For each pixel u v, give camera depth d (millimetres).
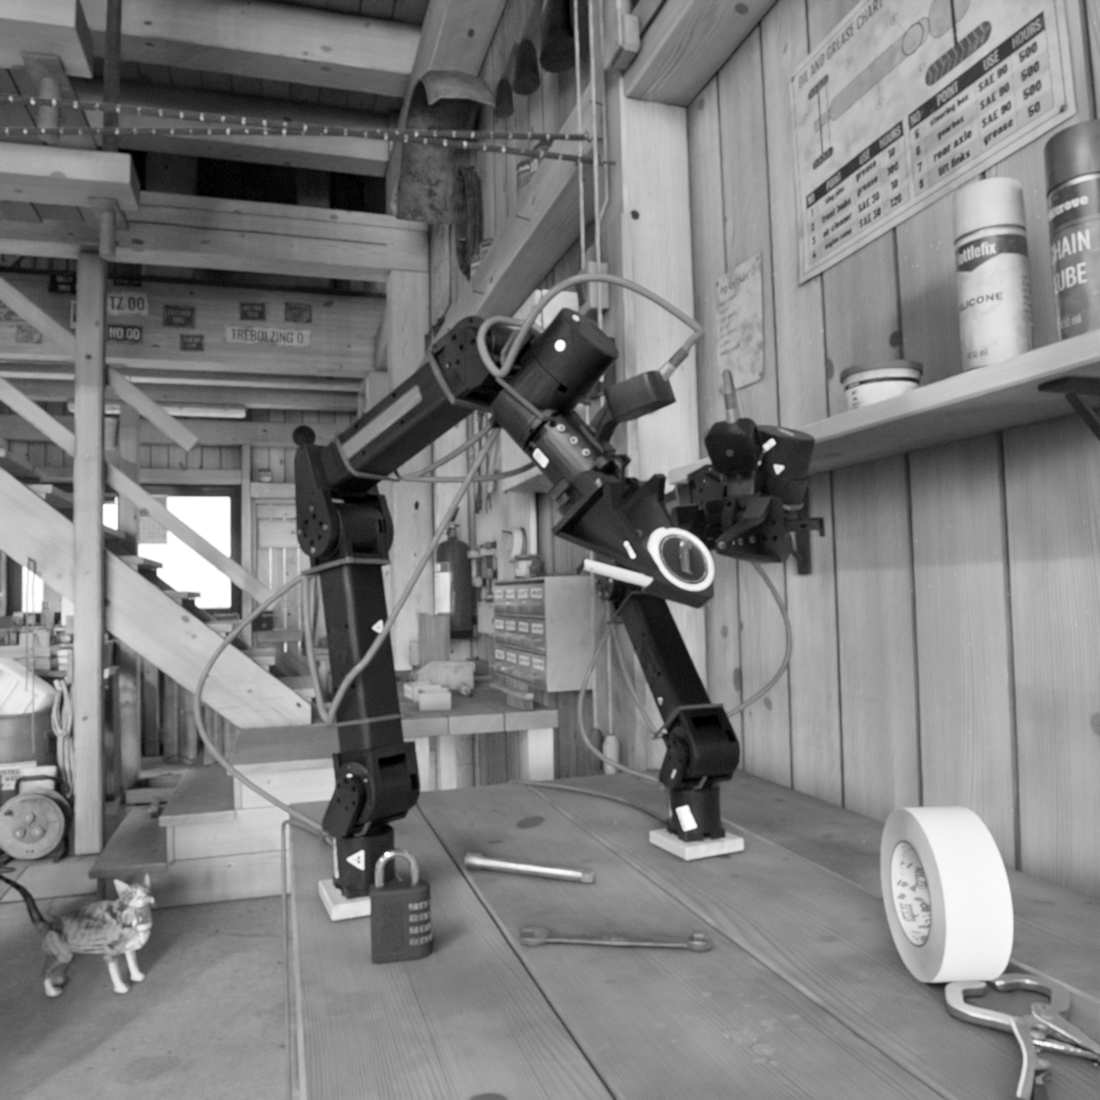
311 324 5314
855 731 1156
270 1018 2307
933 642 1015
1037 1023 557
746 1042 566
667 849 989
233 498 7211
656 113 1587
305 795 3345
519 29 2737
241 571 4223
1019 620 894
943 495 998
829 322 1204
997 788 921
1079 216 692
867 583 1131
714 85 1511
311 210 4220
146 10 3366
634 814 1167
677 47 1420
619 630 1543
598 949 725
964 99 950
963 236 813
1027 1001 605
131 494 4089
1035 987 616
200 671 4140
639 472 1535
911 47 1028
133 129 1630
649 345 1555
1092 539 810
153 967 2638
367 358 5408
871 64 1099
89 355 3942
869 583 1127
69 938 2458
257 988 2490
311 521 850
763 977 662
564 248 2265
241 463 7277
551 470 700
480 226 3130
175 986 2505
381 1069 543
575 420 703
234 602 7168
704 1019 599
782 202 1314
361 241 4281
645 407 670
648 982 660
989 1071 518
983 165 928
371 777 806
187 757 4727
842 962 684
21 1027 2253
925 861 632
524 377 696
